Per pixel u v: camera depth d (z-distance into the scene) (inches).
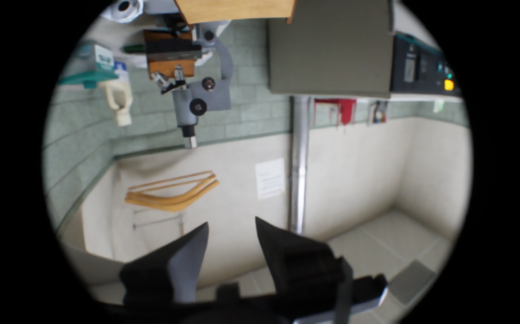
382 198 79.33
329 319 3.49
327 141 55.66
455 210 59.72
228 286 3.46
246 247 56.99
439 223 66.61
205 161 43.27
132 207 40.02
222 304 2.81
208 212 47.92
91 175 24.49
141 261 3.67
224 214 49.99
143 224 39.01
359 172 66.49
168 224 44.70
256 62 40.25
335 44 23.18
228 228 52.00
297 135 46.09
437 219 67.41
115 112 25.84
